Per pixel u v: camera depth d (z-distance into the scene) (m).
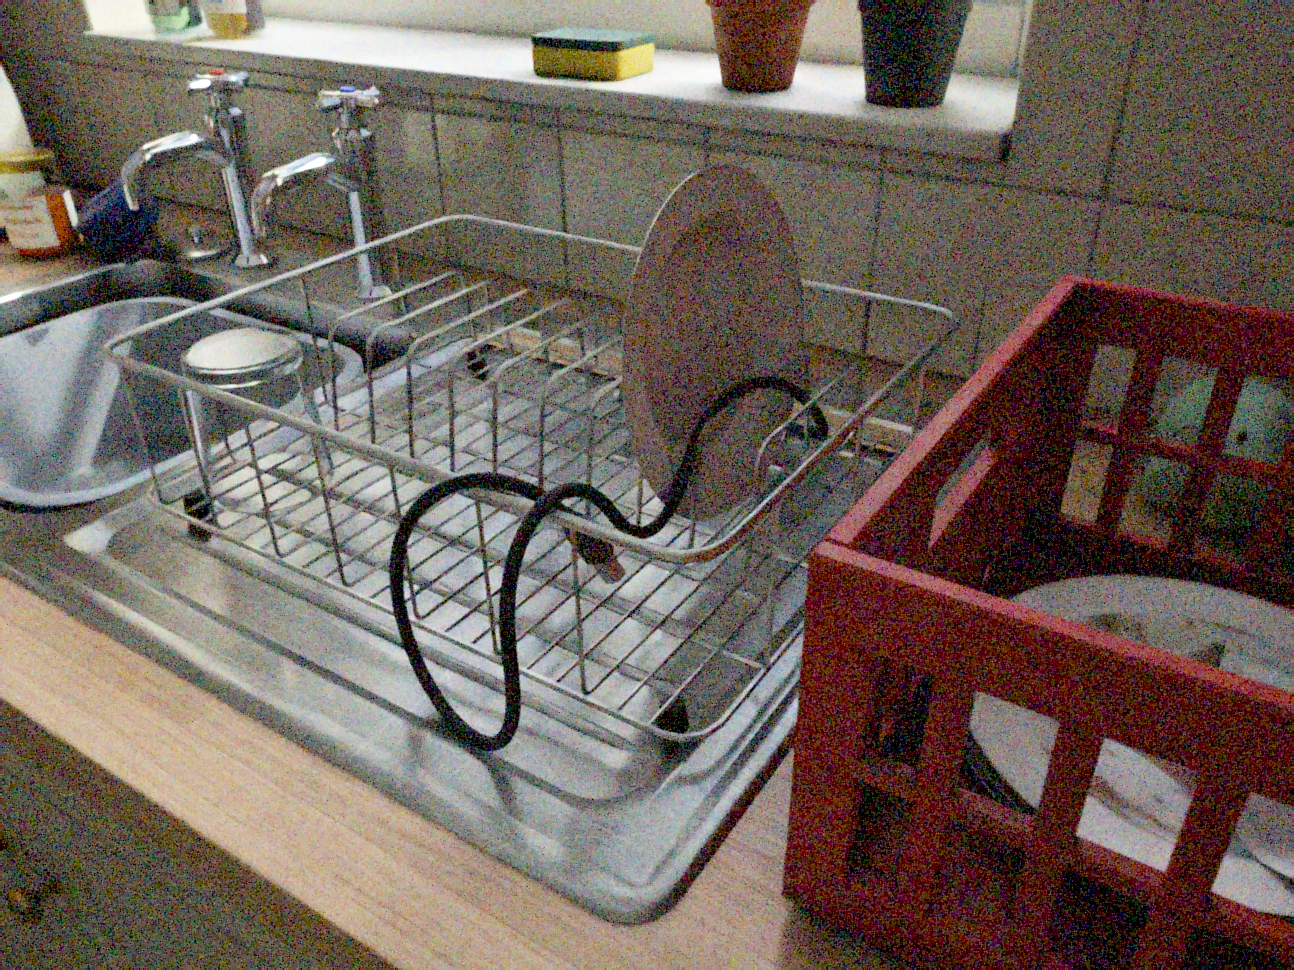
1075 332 0.536
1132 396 0.535
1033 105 0.708
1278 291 0.676
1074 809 0.311
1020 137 0.722
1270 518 0.524
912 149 0.752
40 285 1.041
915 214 0.787
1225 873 0.371
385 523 0.664
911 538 0.405
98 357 1.050
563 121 0.927
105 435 1.071
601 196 0.940
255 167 1.189
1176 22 0.643
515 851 0.432
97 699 0.521
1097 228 0.722
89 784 0.503
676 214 0.538
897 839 0.424
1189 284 0.704
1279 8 0.611
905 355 0.843
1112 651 0.281
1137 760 0.434
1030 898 0.336
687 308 0.581
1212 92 0.648
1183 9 0.638
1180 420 0.635
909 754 0.464
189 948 0.675
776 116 0.798
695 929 0.403
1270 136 0.642
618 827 0.444
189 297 1.097
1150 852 0.379
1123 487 0.559
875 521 0.340
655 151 0.889
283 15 1.332
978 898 0.399
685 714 0.492
